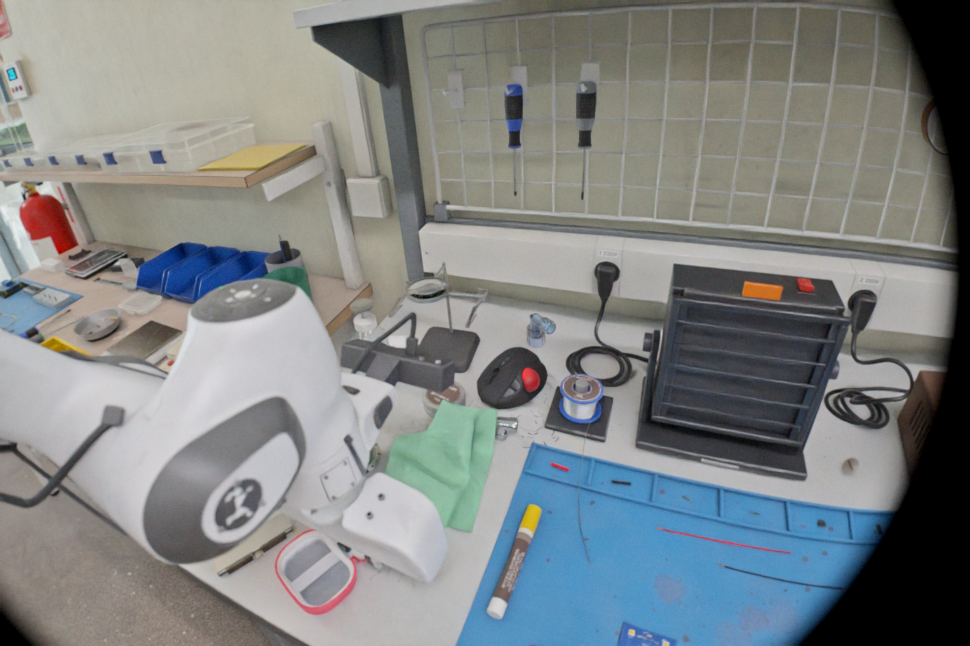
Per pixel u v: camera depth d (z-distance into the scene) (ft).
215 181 2.658
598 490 1.714
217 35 3.105
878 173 1.826
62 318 3.635
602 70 2.194
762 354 1.541
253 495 0.862
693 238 2.220
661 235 2.286
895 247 1.910
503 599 1.387
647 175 2.325
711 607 1.283
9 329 3.556
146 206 4.436
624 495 1.678
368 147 2.921
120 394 0.936
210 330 0.909
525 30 2.263
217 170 2.745
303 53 2.879
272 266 3.280
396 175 2.721
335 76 2.856
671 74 2.066
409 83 2.540
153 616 3.665
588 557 1.502
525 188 2.651
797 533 1.403
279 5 2.791
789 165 2.002
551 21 2.191
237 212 3.860
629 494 1.694
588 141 2.082
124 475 0.786
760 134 2.005
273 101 3.157
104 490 0.815
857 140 1.818
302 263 3.395
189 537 0.772
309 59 2.880
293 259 3.527
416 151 2.698
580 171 2.469
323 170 3.030
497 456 1.951
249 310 0.933
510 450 1.969
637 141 2.272
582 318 2.714
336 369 1.112
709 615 1.263
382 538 1.151
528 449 1.961
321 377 1.044
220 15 3.016
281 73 3.021
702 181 2.217
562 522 1.639
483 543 1.621
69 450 0.903
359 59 2.217
